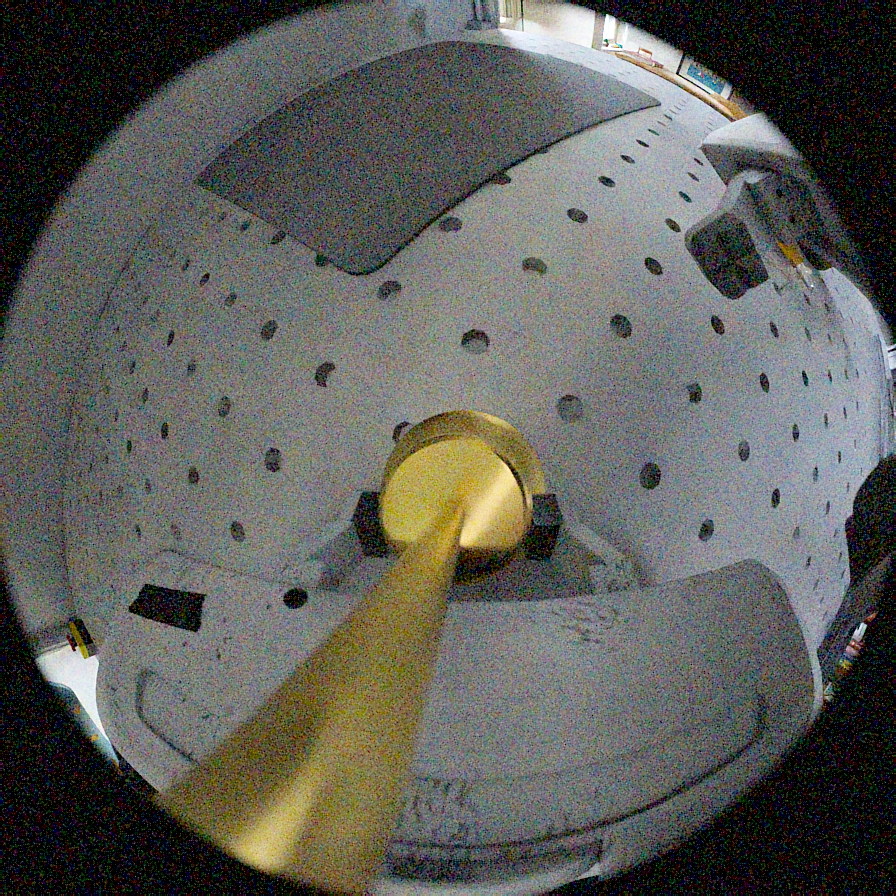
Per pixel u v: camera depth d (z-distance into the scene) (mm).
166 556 62
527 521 81
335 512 137
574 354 126
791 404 106
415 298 135
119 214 120
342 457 137
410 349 135
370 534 94
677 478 119
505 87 131
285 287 145
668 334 121
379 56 159
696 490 117
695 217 116
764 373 111
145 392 163
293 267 145
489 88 132
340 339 139
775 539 106
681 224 118
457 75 137
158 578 55
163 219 178
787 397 107
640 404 122
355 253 136
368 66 153
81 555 191
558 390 127
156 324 162
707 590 50
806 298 101
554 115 125
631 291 123
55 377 144
